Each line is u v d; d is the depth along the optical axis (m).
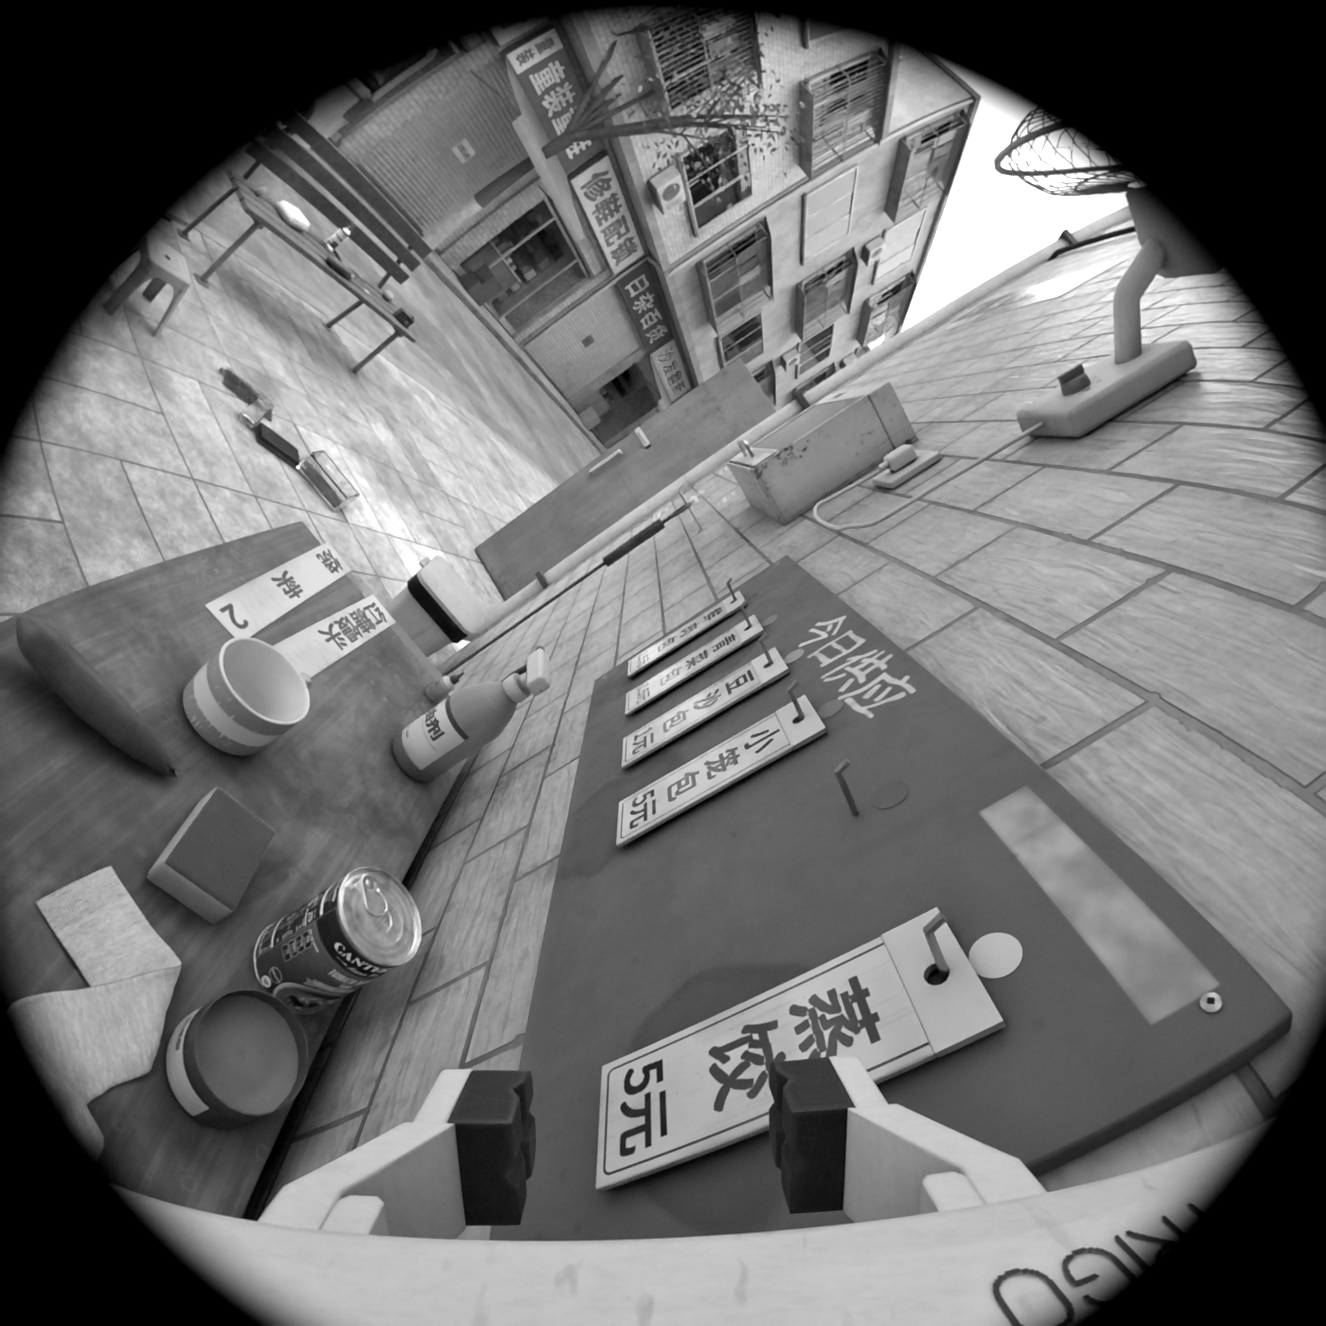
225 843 0.495
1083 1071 0.193
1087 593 0.421
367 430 3.476
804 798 0.409
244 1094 0.398
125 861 0.434
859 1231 0.054
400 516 3.273
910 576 0.616
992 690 0.403
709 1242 0.054
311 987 0.480
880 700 0.448
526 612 2.360
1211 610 0.333
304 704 0.623
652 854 0.463
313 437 2.829
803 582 0.747
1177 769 0.273
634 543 1.534
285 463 2.485
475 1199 0.085
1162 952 0.206
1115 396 0.613
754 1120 0.243
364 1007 0.565
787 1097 0.090
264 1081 0.417
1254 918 0.202
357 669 0.848
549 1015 0.383
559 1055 0.349
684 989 0.336
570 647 1.332
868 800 0.370
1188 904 0.212
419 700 0.950
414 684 0.961
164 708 0.537
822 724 0.455
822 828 0.375
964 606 0.508
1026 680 0.390
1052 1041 0.207
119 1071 0.348
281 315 3.185
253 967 0.488
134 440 1.716
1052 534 0.514
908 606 0.568
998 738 0.346
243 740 0.569
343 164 2.773
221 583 0.687
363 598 0.958
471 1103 0.089
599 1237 0.244
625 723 0.720
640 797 0.528
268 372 2.734
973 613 0.492
